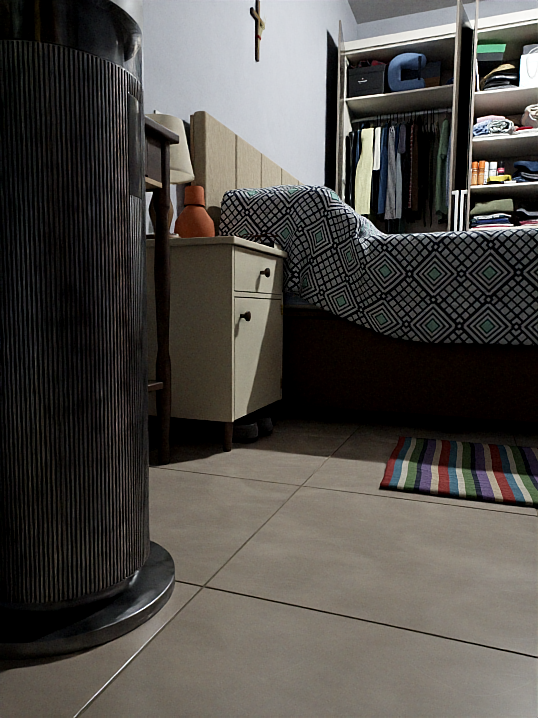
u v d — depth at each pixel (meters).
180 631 0.692
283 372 1.961
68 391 0.664
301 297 1.893
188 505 1.130
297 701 0.572
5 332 0.642
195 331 1.536
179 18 1.950
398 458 1.455
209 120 2.006
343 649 0.658
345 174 4.288
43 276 0.637
